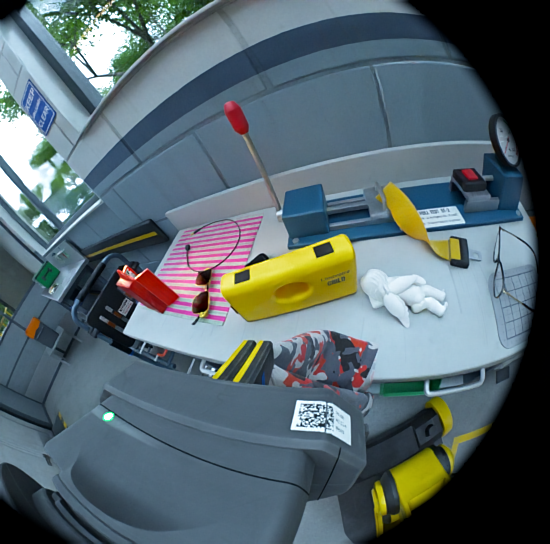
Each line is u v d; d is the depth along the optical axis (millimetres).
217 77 346
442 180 279
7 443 701
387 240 305
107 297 871
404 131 280
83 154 630
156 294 487
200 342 394
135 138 532
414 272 241
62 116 500
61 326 2445
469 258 172
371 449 411
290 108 358
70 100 508
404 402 544
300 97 331
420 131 257
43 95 428
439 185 269
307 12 174
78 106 539
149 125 487
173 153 545
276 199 420
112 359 1810
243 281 290
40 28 254
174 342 429
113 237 1006
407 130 274
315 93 312
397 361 189
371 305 260
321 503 409
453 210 224
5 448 620
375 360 208
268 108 375
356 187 422
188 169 577
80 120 554
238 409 56
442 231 236
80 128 558
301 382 144
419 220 237
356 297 283
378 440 425
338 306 293
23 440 928
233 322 386
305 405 51
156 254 1047
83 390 1710
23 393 1715
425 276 225
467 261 170
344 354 233
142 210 796
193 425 53
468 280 166
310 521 349
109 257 883
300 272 257
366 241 332
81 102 541
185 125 465
